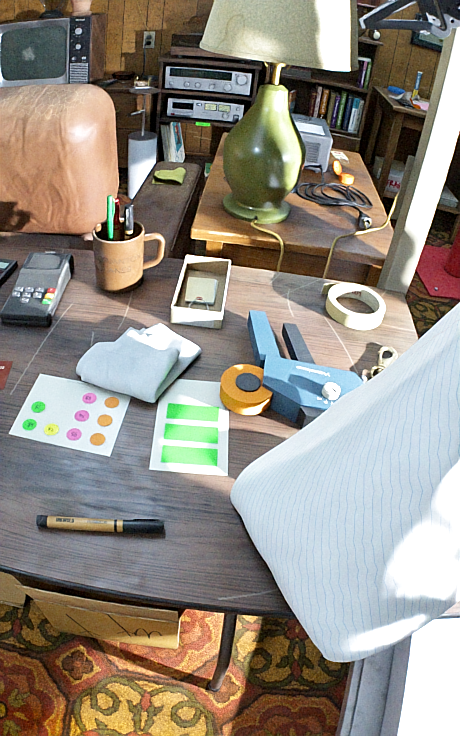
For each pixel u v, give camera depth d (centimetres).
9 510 49.1
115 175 96.5
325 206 115.9
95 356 64.2
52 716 87.9
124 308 75.8
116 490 53.0
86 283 79.6
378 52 225.9
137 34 251.7
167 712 93.4
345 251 100.7
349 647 39.4
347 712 85.0
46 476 53.0
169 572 46.8
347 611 38.6
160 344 68.7
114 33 250.9
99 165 86.1
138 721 90.7
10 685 91.3
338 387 61.8
